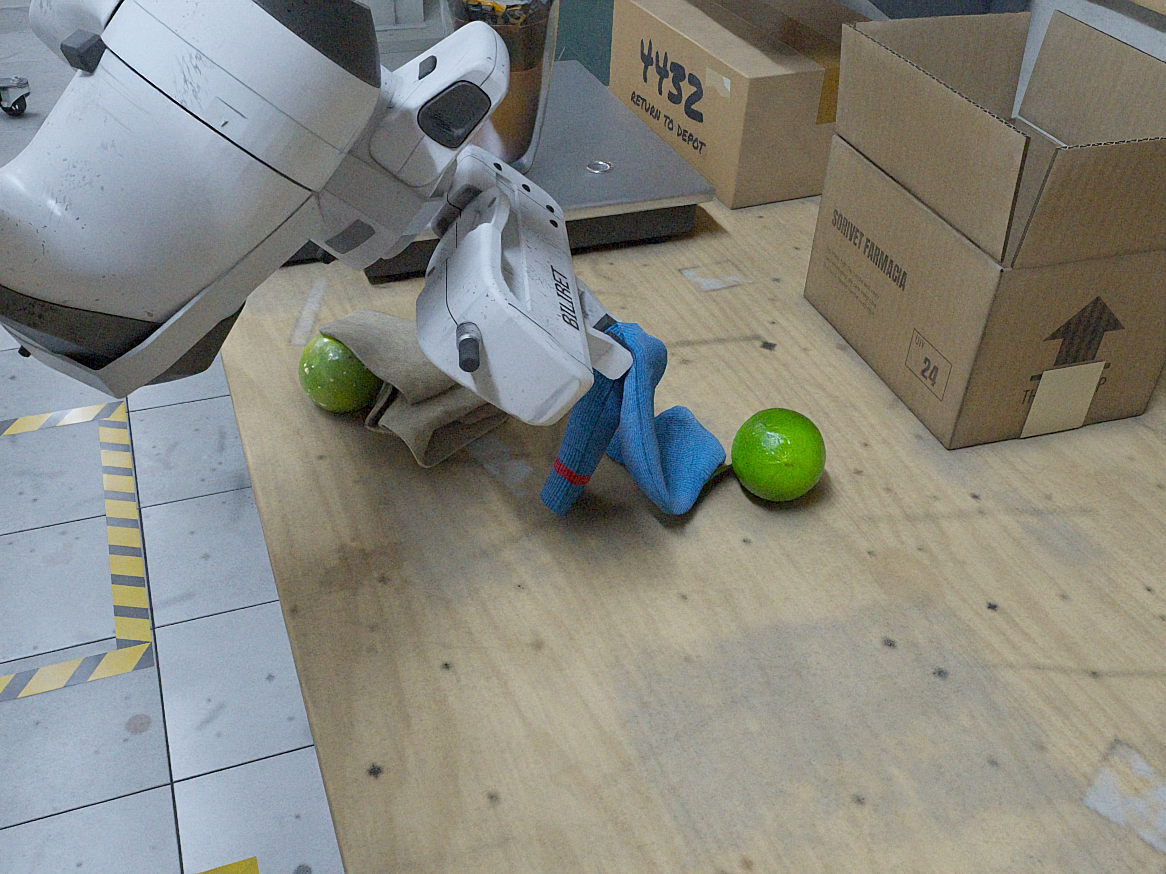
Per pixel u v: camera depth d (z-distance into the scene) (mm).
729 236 968
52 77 3570
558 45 2025
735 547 654
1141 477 724
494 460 708
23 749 1566
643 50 1093
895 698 569
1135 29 867
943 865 495
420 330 524
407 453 710
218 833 1475
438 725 544
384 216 519
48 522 1933
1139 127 742
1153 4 835
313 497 673
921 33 791
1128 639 609
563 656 582
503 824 502
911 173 723
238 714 1629
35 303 388
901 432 751
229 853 1453
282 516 658
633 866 488
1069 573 649
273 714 1632
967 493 703
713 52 982
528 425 739
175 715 1623
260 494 673
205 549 1898
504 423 740
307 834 1480
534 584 623
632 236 931
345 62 412
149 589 1821
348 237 528
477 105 505
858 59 751
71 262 393
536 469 703
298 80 403
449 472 697
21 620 1754
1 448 2087
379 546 641
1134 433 762
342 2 418
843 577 638
